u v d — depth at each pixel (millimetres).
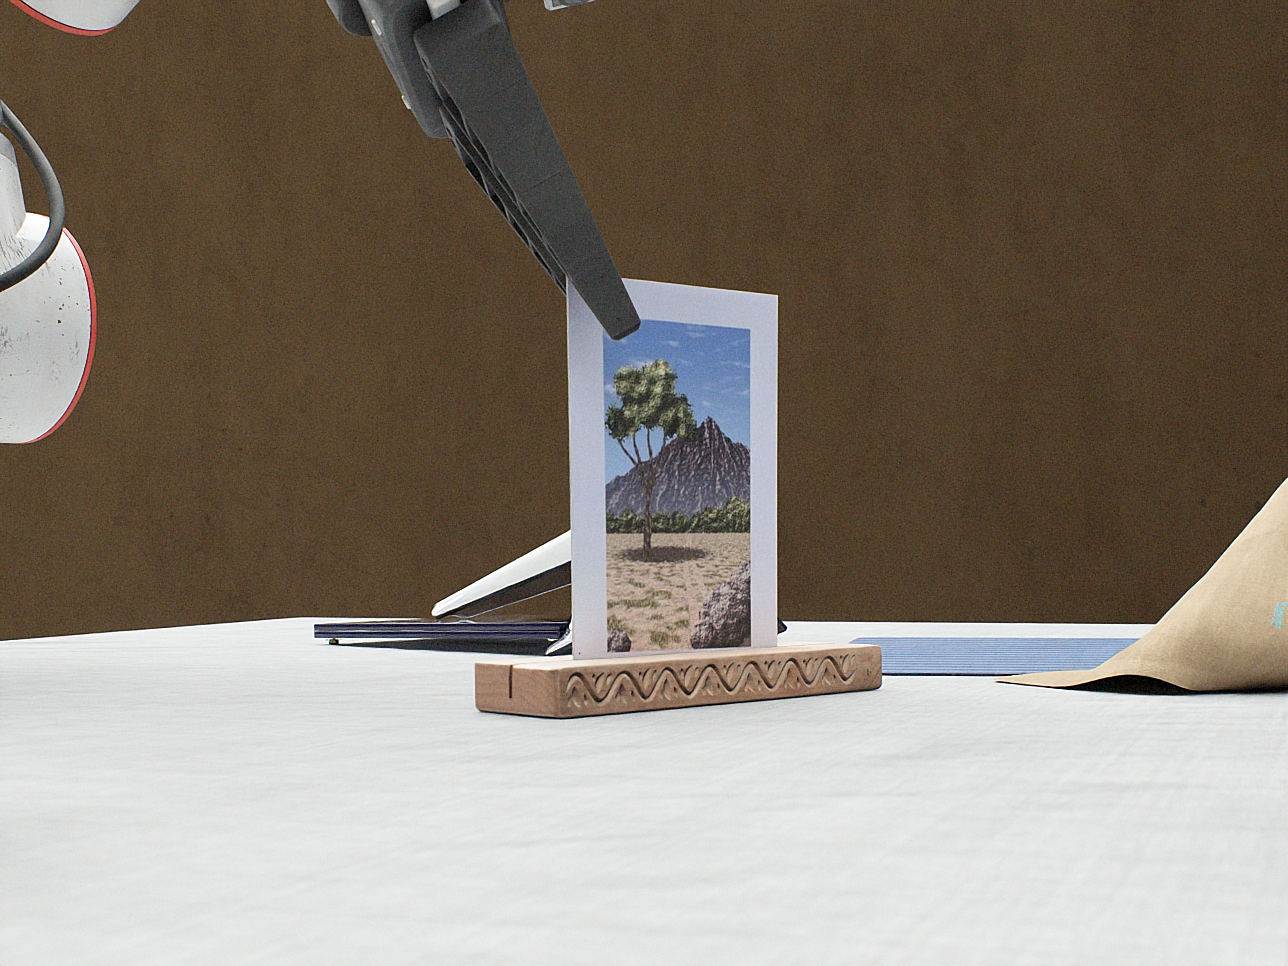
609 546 682
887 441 4000
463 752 538
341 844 376
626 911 306
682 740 566
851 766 498
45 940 287
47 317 908
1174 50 3812
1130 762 502
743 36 4132
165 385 4632
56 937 289
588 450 676
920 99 3991
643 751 537
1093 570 3845
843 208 4045
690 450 711
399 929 293
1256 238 3749
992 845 369
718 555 719
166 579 4619
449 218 4372
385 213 4430
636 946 280
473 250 4349
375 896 321
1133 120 3837
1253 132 3755
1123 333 3835
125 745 563
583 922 298
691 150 4168
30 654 1032
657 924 296
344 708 683
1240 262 3758
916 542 3974
